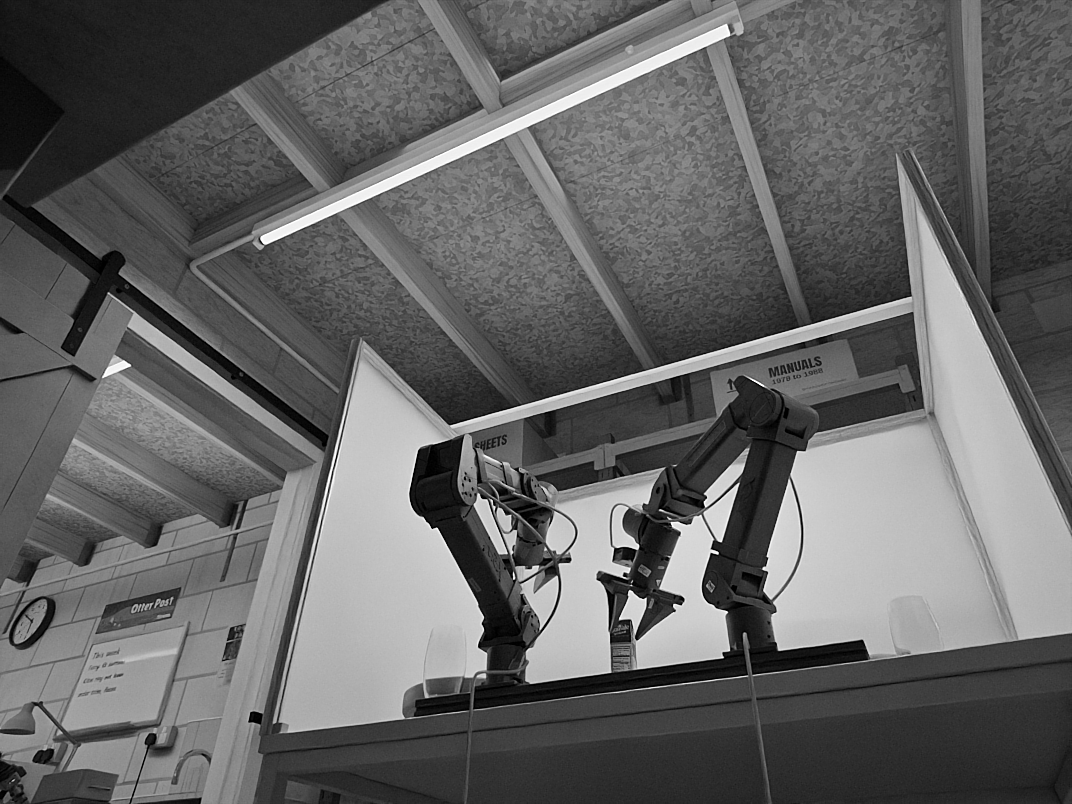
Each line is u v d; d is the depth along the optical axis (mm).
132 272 2250
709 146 2258
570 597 2095
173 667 3510
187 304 2416
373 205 2414
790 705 898
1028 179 2344
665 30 1854
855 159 2293
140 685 3552
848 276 2686
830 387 2226
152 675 3553
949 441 1796
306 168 2159
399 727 1099
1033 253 2591
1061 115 2166
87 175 2176
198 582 3807
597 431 3161
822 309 2822
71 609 4192
